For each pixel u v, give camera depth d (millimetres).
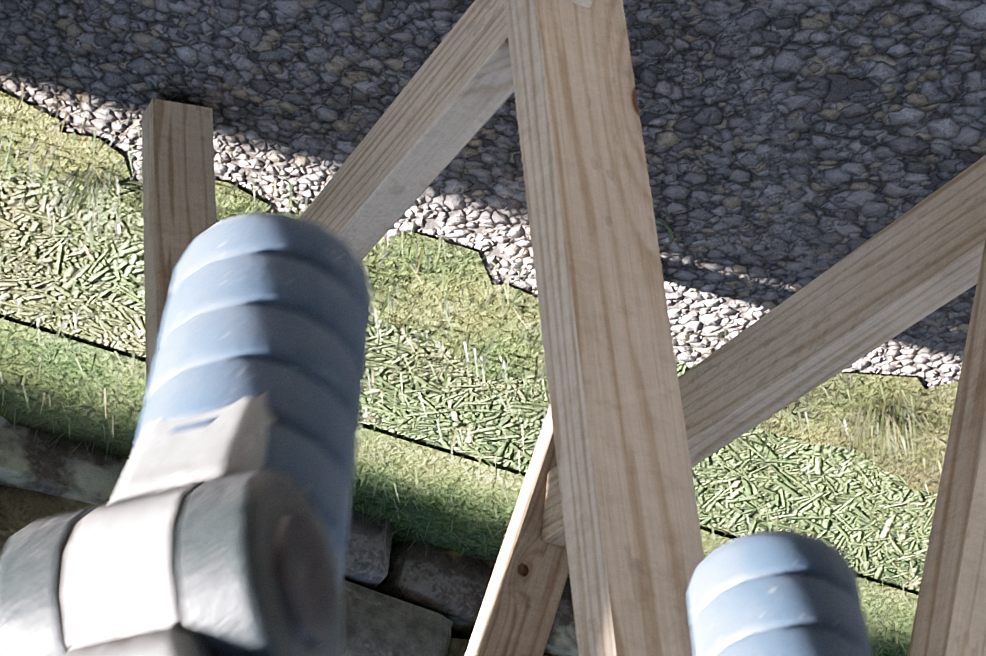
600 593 622
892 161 1201
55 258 1418
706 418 1035
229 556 110
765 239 1295
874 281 920
